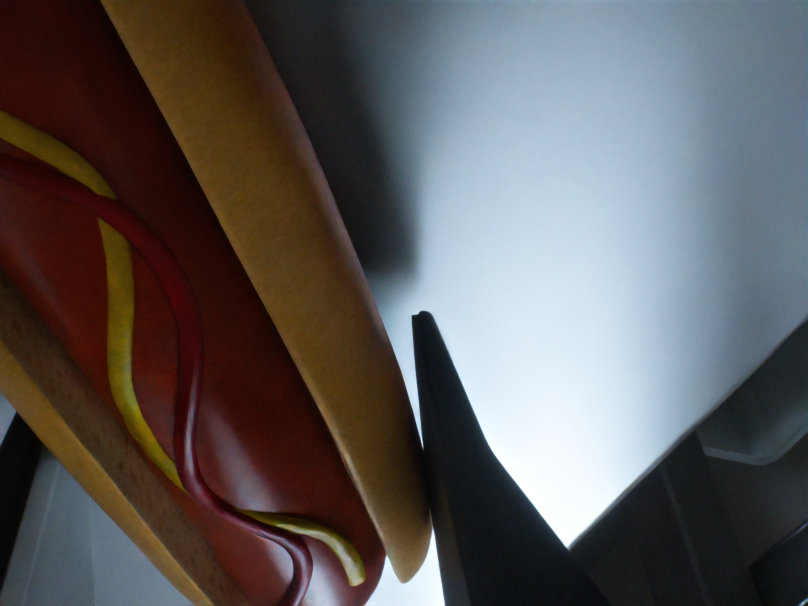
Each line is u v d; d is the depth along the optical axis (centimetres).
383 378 14.2
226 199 11.0
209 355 12.7
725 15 13.8
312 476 15.1
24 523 13.9
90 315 11.8
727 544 36.8
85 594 16.2
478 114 14.4
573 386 18.8
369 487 14.9
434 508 16.0
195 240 12.0
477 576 12.8
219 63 10.3
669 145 15.2
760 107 14.9
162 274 11.6
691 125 15.0
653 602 153.9
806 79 14.7
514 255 16.4
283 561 15.8
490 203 15.6
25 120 10.0
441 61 13.8
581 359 18.3
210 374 12.9
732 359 18.8
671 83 14.5
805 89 14.8
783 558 35.6
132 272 11.5
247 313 13.1
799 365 126.6
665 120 14.9
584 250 16.5
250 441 13.9
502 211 15.7
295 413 14.5
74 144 10.4
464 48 13.7
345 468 16.1
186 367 12.5
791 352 128.0
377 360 13.9
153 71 9.8
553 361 18.3
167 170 11.4
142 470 14.8
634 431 20.0
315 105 14.0
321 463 15.2
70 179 10.5
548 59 14.0
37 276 11.4
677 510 37.0
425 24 13.4
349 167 14.8
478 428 14.5
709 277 17.3
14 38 9.5
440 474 14.2
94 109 10.4
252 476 14.3
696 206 16.1
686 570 35.8
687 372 18.9
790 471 137.4
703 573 35.3
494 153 14.9
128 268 11.4
